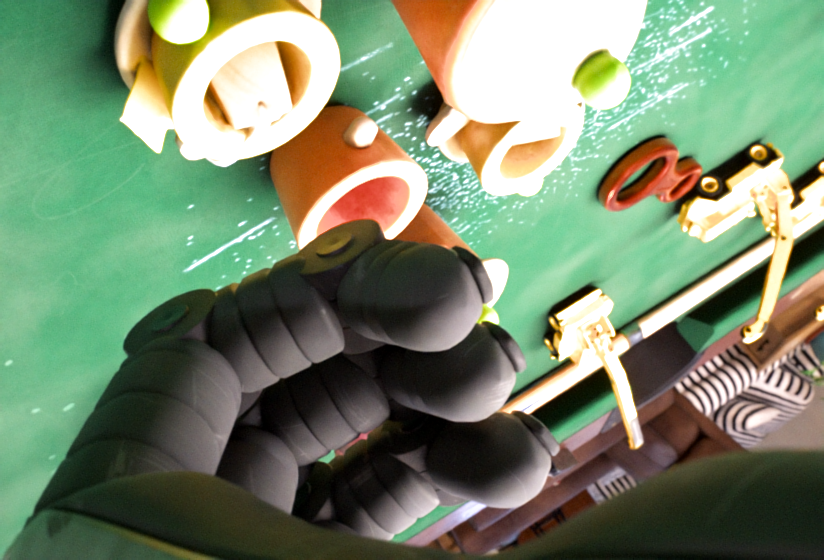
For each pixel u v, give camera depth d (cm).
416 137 35.8
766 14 45.1
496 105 22.6
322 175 28.5
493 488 14.5
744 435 473.4
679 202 62.9
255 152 24.8
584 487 326.5
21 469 39.7
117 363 36.9
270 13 20.9
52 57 22.4
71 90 23.7
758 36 46.8
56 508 8.7
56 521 8.5
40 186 26.0
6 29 20.9
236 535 7.7
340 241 14.2
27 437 37.7
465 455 14.9
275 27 21.2
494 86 21.8
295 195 29.2
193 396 12.5
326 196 28.2
